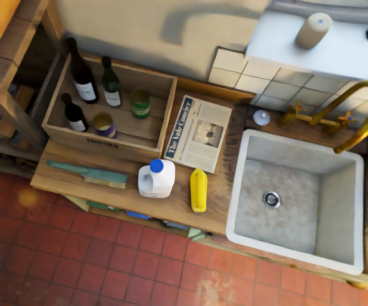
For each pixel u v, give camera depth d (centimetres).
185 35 89.3
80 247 179.1
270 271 180.2
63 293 170.7
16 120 86.1
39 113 100.2
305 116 104.3
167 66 105.1
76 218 184.4
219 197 100.7
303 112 110.3
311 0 89.4
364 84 80.8
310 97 101.3
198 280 176.4
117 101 103.7
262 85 101.2
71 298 170.2
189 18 83.0
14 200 186.3
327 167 120.4
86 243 180.0
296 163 123.8
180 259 179.7
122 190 99.7
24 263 174.9
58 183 99.5
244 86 104.0
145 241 182.0
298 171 130.4
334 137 110.4
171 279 175.8
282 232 121.7
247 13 77.1
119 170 102.0
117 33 95.9
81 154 103.2
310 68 86.2
